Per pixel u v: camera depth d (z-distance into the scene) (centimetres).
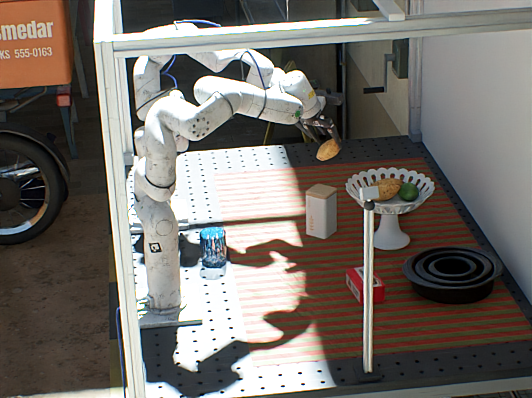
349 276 325.5
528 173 310.1
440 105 396.7
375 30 246.6
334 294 325.3
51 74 496.9
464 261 329.1
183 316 313.9
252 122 701.5
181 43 242.2
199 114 292.1
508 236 332.2
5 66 492.7
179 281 315.7
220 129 692.6
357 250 349.3
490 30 249.0
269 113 311.1
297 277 335.0
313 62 632.6
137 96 361.7
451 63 378.2
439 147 402.8
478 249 334.6
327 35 245.6
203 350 300.8
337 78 670.3
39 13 484.9
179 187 396.4
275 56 628.2
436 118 403.6
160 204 306.8
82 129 700.0
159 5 954.9
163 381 288.3
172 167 300.4
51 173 536.8
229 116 298.7
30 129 534.0
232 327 311.2
